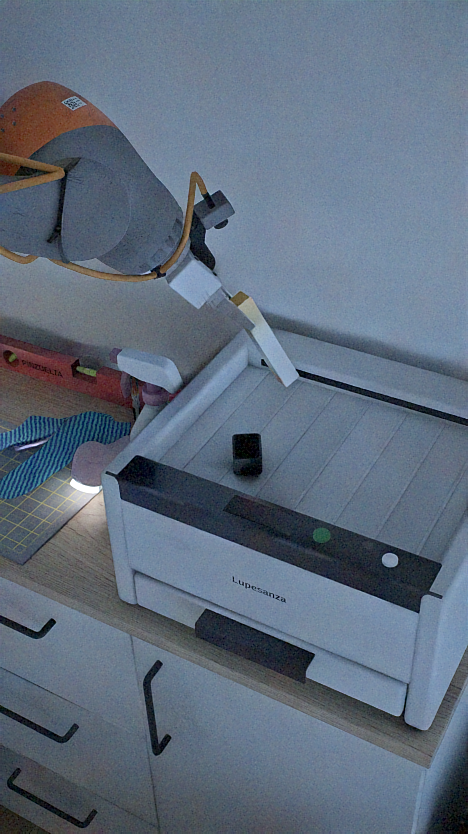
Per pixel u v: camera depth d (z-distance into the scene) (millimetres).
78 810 1631
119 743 1408
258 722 1183
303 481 1103
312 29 1086
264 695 1142
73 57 1272
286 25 1099
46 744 1542
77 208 884
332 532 996
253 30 1123
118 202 900
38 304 1587
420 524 1043
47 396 1564
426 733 1058
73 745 1493
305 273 1282
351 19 1058
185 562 1092
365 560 964
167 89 1227
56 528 1321
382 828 1178
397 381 1201
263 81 1153
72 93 927
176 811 1442
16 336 1663
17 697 1496
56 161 883
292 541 988
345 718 1076
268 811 1298
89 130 902
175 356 1495
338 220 1210
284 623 1064
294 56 1115
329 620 1021
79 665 1333
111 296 1490
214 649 1156
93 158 892
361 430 1172
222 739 1251
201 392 1194
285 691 1106
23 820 1846
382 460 1127
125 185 913
